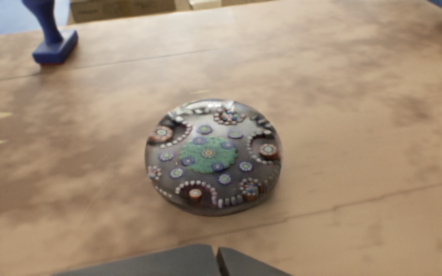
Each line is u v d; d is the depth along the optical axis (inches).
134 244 7.36
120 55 13.61
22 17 94.41
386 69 11.93
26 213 8.11
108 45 14.29
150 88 11.78
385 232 7.28
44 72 12.91
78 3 64.78
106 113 10.85
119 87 11.92
